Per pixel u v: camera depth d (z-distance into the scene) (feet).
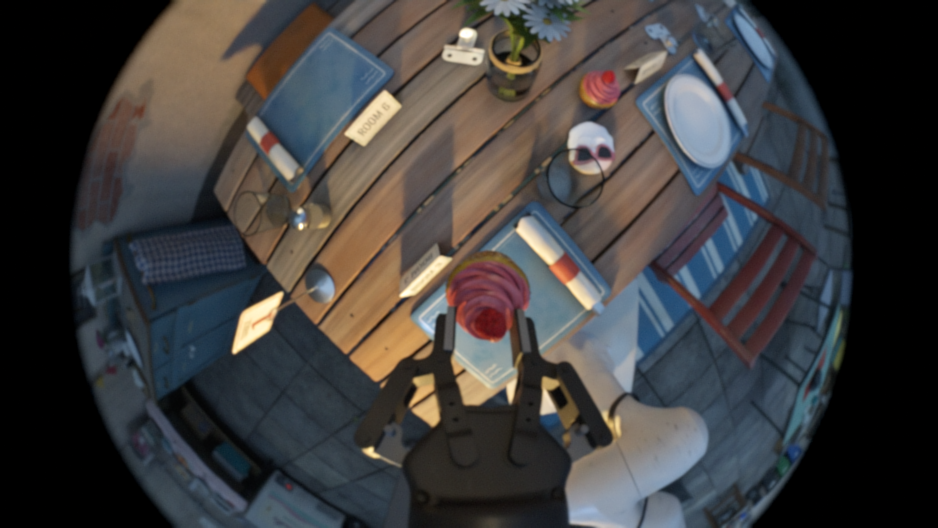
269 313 1.065
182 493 2.687
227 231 3.449
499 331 0.533
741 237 3.367
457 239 1.421
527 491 0.302
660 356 4.037
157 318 1.789
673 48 0.993
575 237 1.364
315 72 1.237
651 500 0.745
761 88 0.886
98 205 0.870
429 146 1.324
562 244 1.362
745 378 4.017
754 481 5.895
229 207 1.516
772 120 2.578
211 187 3.019
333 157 1.370
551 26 0.513
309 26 1.839
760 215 1.533
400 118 1.298
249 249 4.236
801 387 1.502
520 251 1.389
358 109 1.284
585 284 1.316
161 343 1.996
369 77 1.235
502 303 0.579
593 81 1.030
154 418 3.201
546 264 1.393
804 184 0.991
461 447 0.338
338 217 1.445
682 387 4.163
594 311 1.373
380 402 0.407
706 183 1.187
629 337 1.849
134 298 1.502
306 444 5.398
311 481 5.977
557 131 1.251
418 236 1.434
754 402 4.178
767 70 0.772
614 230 1.335
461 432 0.362
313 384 4.786
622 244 1.347
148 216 1.986
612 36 1.063
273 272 1.566
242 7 1.196
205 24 0.973
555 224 1.344
